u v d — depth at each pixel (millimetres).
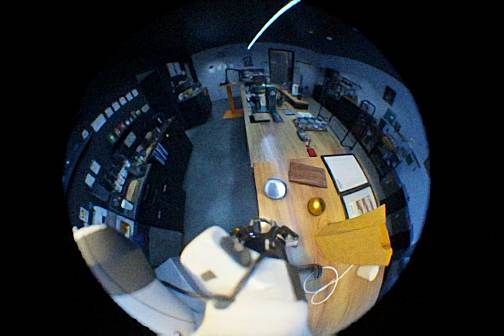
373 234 71
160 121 1201
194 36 540
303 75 2652
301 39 814
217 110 3012
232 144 1976
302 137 604
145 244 496
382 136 882
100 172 339
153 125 1240
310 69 2317
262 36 1048
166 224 880
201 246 63
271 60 3463
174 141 1374
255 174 469
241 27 553
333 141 610
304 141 619
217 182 1568
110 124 393
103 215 289
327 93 2341
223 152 1888
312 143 609
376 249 53
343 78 1384
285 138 649
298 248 289
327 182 406
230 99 2285
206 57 1957
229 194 1448
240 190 1464
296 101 818
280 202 391
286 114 810
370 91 746
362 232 100
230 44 1622
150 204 726
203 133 2333
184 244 1093
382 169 1158
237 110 2783
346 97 1618
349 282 123
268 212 377
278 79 4572
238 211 1311
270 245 108
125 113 592
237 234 188
